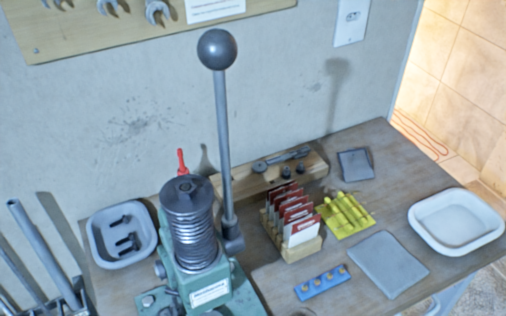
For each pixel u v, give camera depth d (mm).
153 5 624
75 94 690
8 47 599
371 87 1021
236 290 722
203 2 675
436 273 762
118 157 811
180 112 809
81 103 705
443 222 840
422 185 918
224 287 530
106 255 788
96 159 791
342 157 941
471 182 2051
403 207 874
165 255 528
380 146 1011
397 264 769
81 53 640
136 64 705
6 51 602
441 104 2191
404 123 2384
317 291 731
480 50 1885
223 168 472
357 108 1048
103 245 804
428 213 856
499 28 1771
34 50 605
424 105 2304
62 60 645
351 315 705
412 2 901
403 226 838
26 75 635
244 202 868
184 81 769
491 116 1942
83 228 839
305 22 807
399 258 779
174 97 781
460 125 2122
